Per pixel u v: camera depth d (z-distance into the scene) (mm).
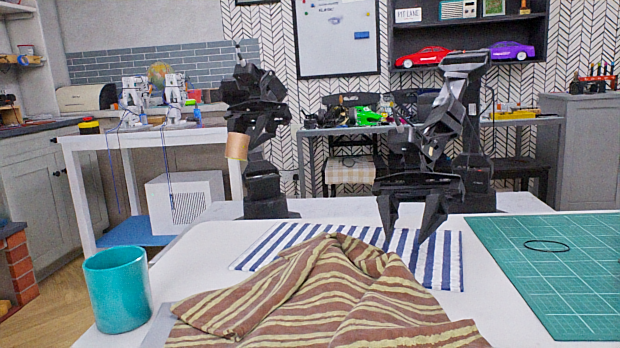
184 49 3132
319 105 3133
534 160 2547
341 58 3024
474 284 619
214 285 669
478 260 693
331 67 3046
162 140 1981
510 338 494
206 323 525
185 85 2286
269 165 1180
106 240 2297
